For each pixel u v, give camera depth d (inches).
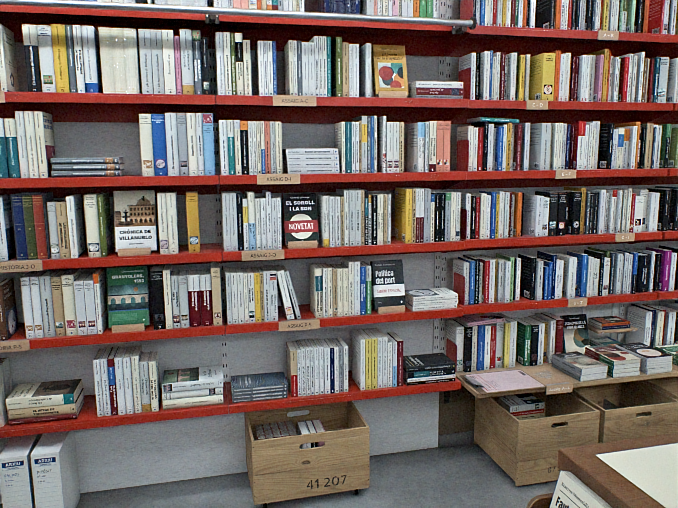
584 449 46.33
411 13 91.95
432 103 94.38
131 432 102.66
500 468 109.26
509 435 103.73
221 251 91.35
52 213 84.70
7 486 87.89
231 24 92.75
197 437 105.59
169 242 89.26
